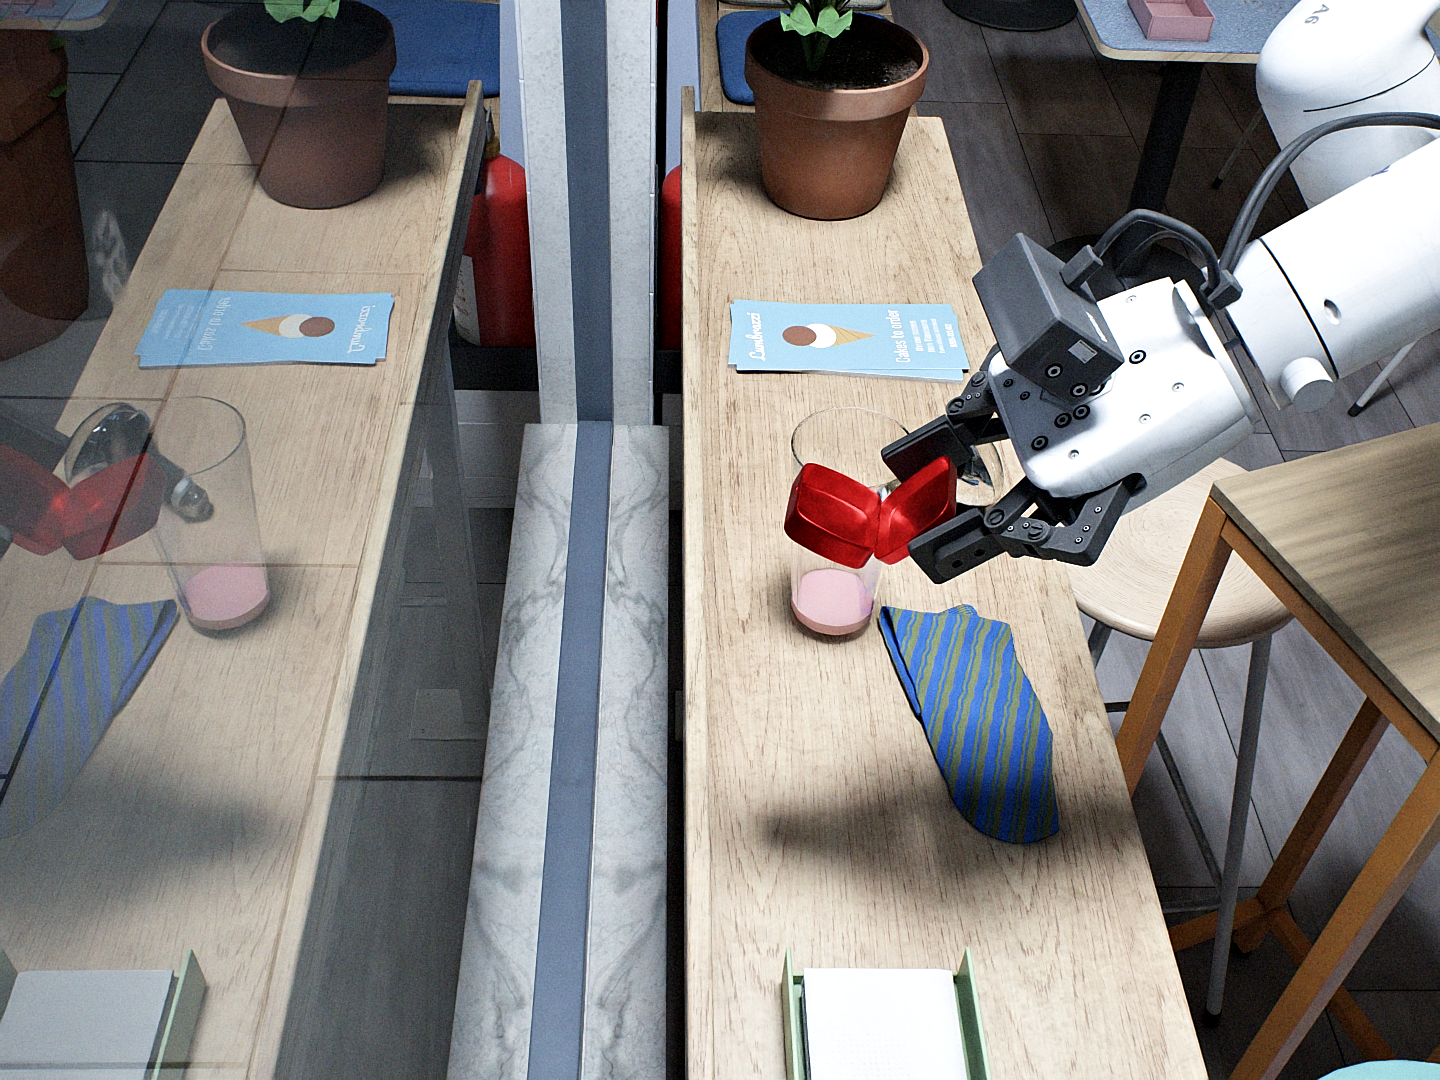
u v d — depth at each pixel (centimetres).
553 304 191.4
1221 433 63.9
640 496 195.3
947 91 382.7
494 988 142.2
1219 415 63.1
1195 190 350.2
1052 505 67.3
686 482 111.3
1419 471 122.6
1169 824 214.1
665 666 173.4
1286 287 62.0
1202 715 229.7
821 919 87.3
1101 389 65.5
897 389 125.7
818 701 99.7
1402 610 110.4
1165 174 294.3
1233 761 223.2
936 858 90.8
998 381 69.7
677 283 201.5
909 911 88.0
